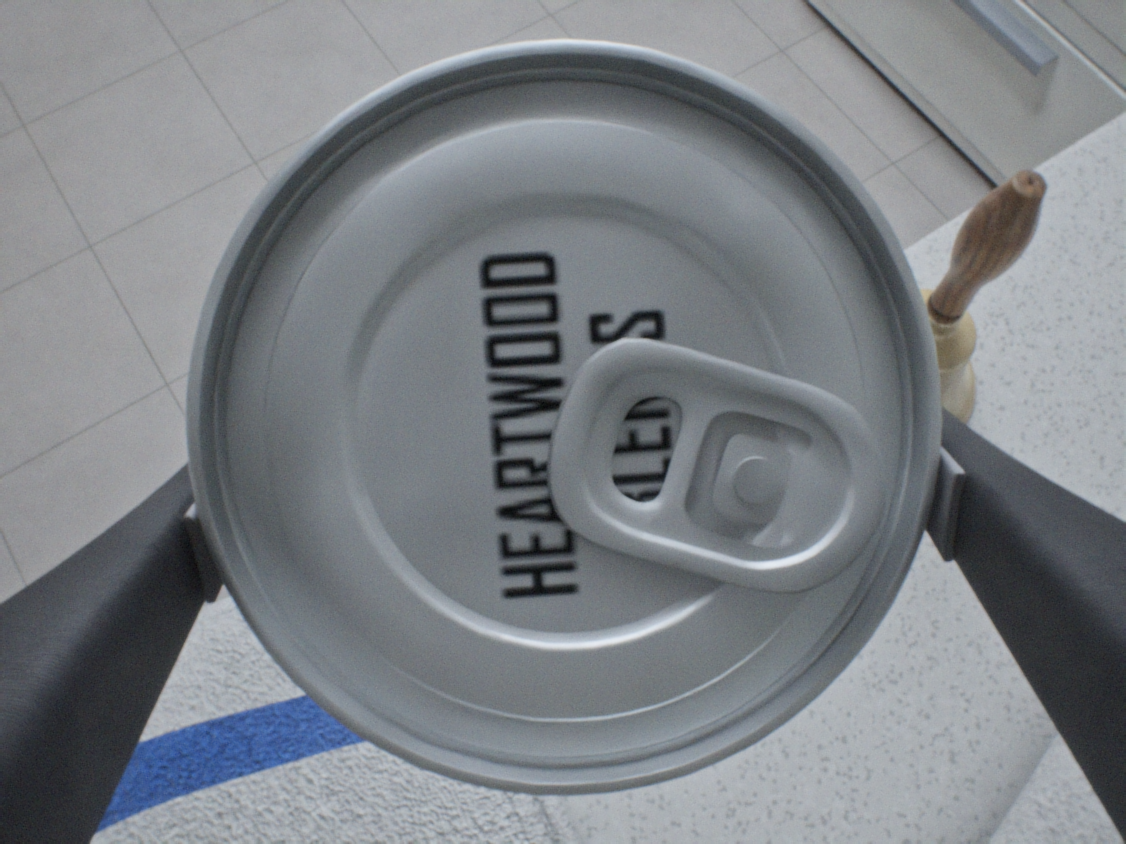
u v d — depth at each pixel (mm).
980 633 436
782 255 97
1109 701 70
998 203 347
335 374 95
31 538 1381
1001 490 90
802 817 406
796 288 97
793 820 405
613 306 97
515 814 395
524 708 98
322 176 96
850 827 404
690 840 402
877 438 99
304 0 1784
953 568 448
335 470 96
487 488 98
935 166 1643
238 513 97
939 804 408
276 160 1641
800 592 98
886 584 97
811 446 97
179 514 97
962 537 96
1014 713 423
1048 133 1450
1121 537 81
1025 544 83
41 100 1692
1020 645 85
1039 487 90
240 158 1643
